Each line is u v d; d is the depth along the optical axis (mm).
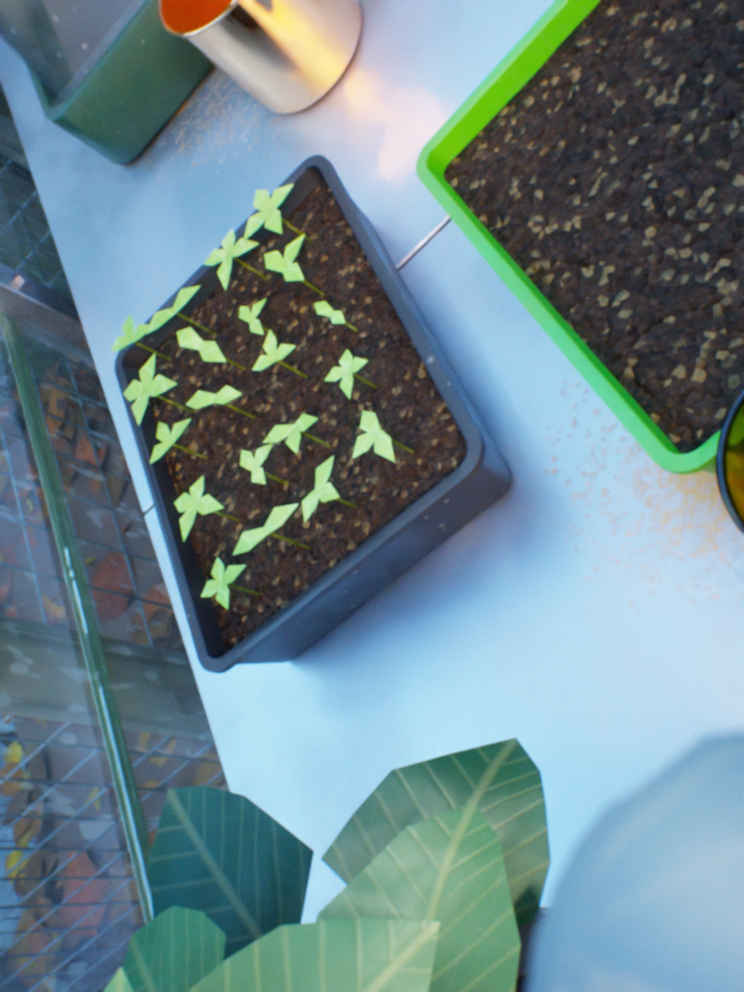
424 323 518
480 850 215
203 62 719
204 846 289
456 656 463
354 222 517
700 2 441
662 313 407
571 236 446
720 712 387
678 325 401
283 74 620
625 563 427
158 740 1173
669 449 377
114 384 693
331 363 514
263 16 587
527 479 468
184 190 709
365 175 599
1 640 658
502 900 199
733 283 392
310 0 600
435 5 604
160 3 623
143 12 681
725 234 400
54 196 817
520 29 556
